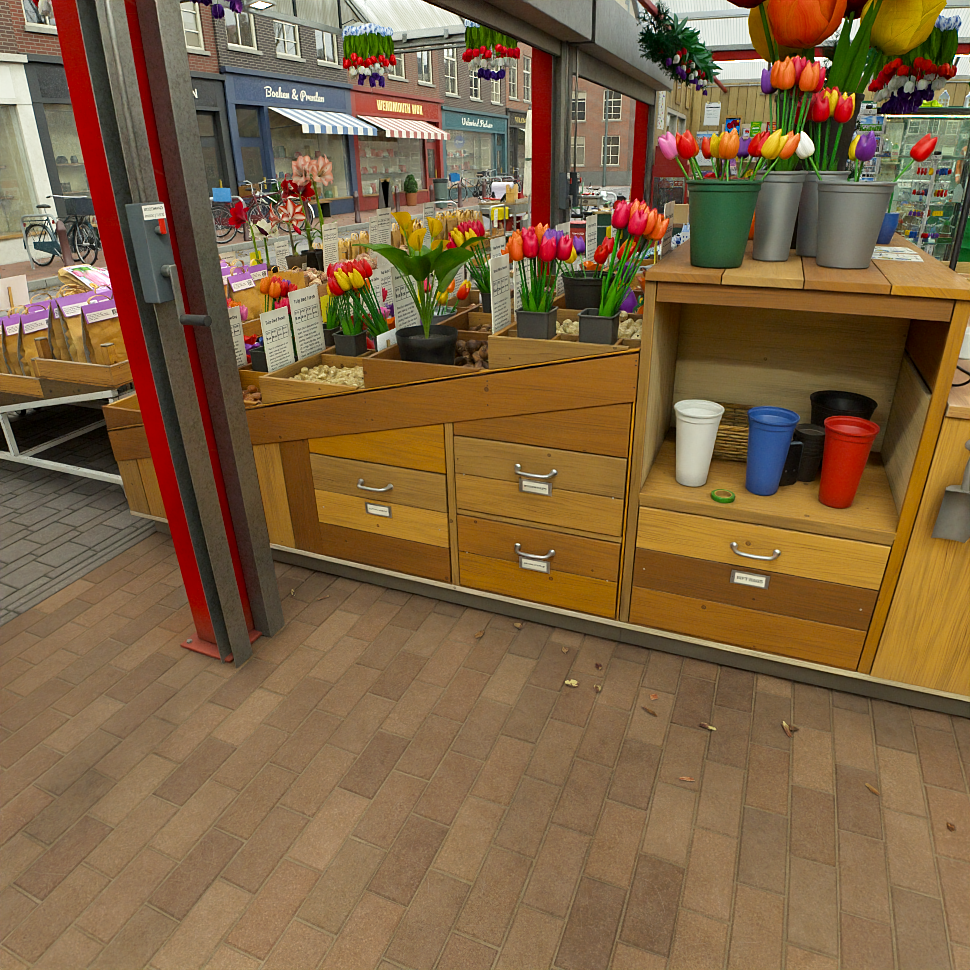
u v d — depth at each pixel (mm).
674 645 2061
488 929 1322
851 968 1219
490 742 1772
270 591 2153
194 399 1739
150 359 1658
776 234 1683
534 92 4125
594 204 11972
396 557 2280
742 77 8838
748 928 1303
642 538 1886
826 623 1775
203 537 1922
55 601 2388
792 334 2022
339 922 1338
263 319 2184
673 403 2255
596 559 1973
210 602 1986
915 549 1604
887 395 1984
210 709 1895
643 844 1487
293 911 1360
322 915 1352
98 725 1839
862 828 1495
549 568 2050
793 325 2010
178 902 1375
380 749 1757
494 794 1622
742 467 1975
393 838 1517
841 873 1399
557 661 2057
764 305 1523
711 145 1697
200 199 1651
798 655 1842
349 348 2422
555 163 4269
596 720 1833
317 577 2508
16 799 1608
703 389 2196
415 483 2120
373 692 1952
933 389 1460
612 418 1781
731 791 1606
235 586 1994
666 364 1977
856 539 1656
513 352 1814
